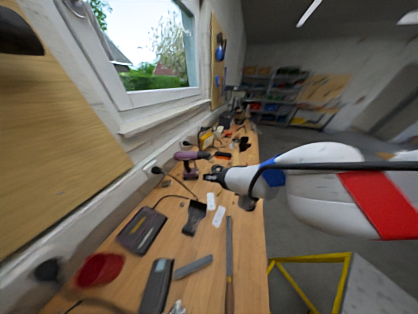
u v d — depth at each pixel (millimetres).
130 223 403
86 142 272
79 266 340
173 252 375
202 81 1006
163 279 292
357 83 2800
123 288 305
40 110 197
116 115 394
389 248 988
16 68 165
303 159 103
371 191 73
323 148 96
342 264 907
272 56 3087
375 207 71
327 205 85
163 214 485
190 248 385
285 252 983
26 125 186
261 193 161
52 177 230
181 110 645
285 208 1338
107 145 319
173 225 448
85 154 275
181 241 403
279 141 2893
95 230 365
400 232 63
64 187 251
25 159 193
